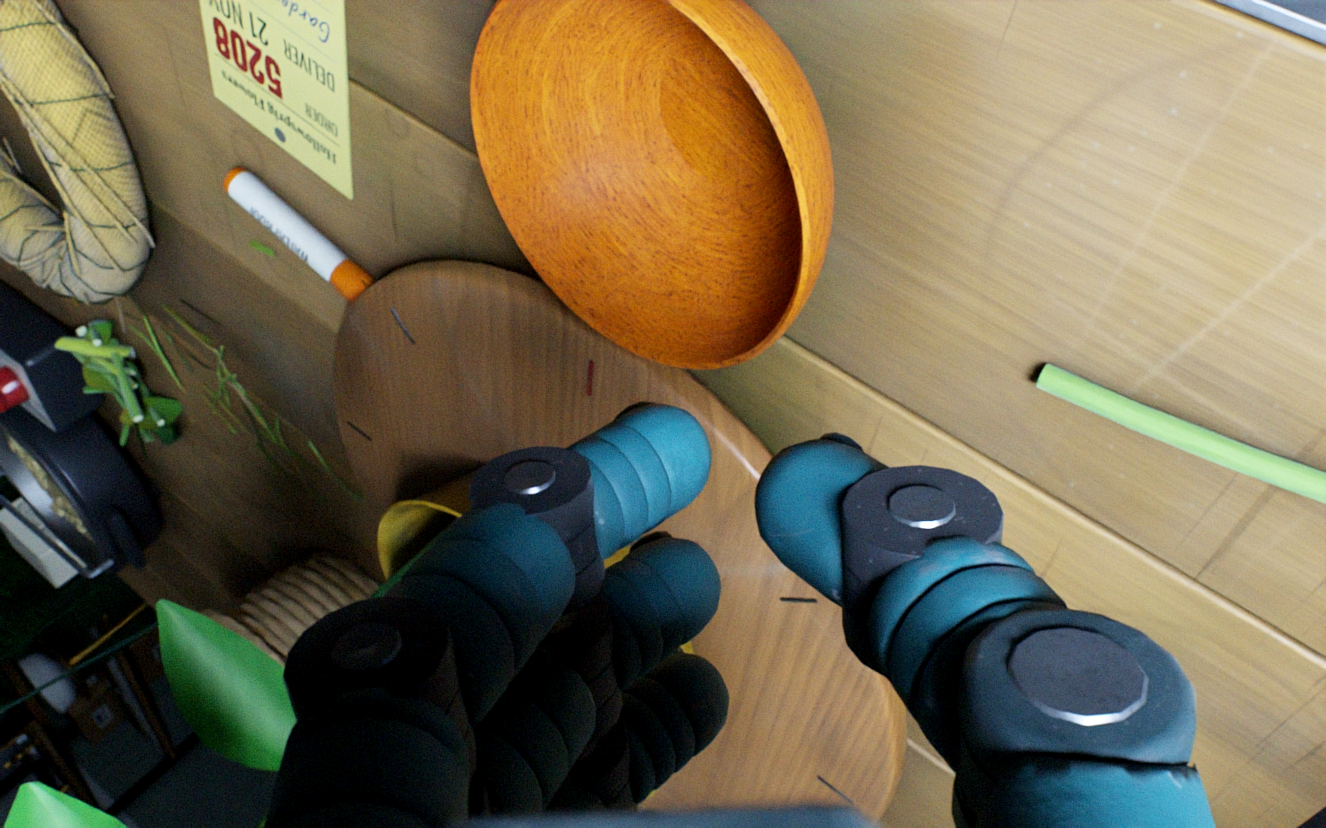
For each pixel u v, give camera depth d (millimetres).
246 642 362
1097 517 340
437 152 450
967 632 124
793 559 156
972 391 343
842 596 151
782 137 265
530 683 142
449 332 452
